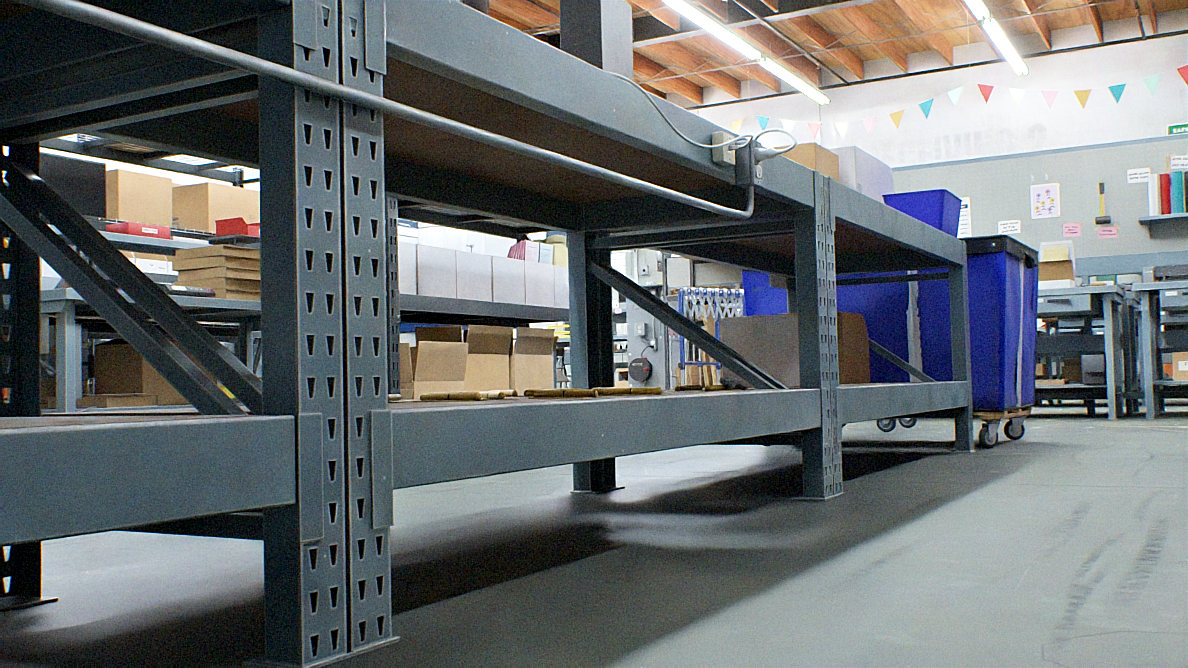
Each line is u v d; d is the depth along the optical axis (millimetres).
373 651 1394
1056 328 11671
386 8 1482
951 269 4716
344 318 1392
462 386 5431
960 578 1796
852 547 2150
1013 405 5098
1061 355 10893
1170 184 7931
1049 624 1453
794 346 3645
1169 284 7300
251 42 1465
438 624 1544
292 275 1322
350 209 1405
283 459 1288
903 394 3745
